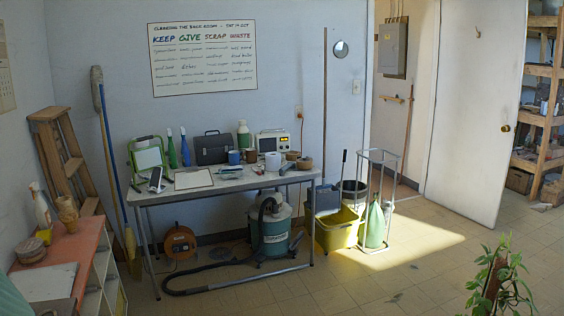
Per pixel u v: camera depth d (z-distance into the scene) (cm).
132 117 205.1
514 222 262.8
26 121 139.1
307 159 204.6
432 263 218.9
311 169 203.0
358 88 256.6
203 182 185.2
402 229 266.8
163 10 190.9
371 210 235.0
